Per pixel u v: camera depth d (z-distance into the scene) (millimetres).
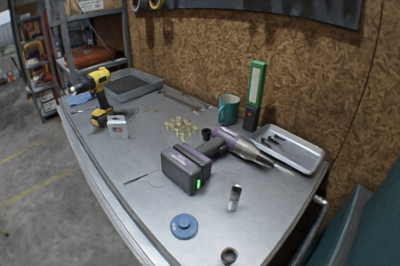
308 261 543
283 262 984
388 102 382
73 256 1167
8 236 1167
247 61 704
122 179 541
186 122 721
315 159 577
